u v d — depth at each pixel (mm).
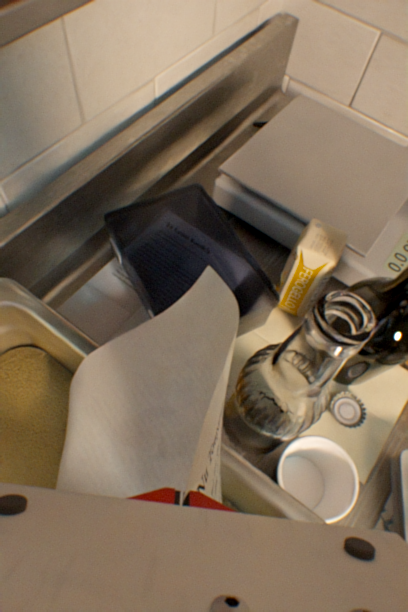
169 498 129
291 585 69
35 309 304
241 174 447
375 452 376
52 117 344
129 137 399
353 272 431
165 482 258
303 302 402
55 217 363
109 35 342
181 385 281
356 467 368
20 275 370
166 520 86
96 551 71
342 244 359
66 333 297
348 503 300
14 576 61
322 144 481
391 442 382
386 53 515
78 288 430
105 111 393
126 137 398
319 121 501
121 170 403
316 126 496
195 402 272
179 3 388
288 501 257
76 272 437
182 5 392
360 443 378
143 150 414
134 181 433
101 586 62
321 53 562
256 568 72
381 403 398
